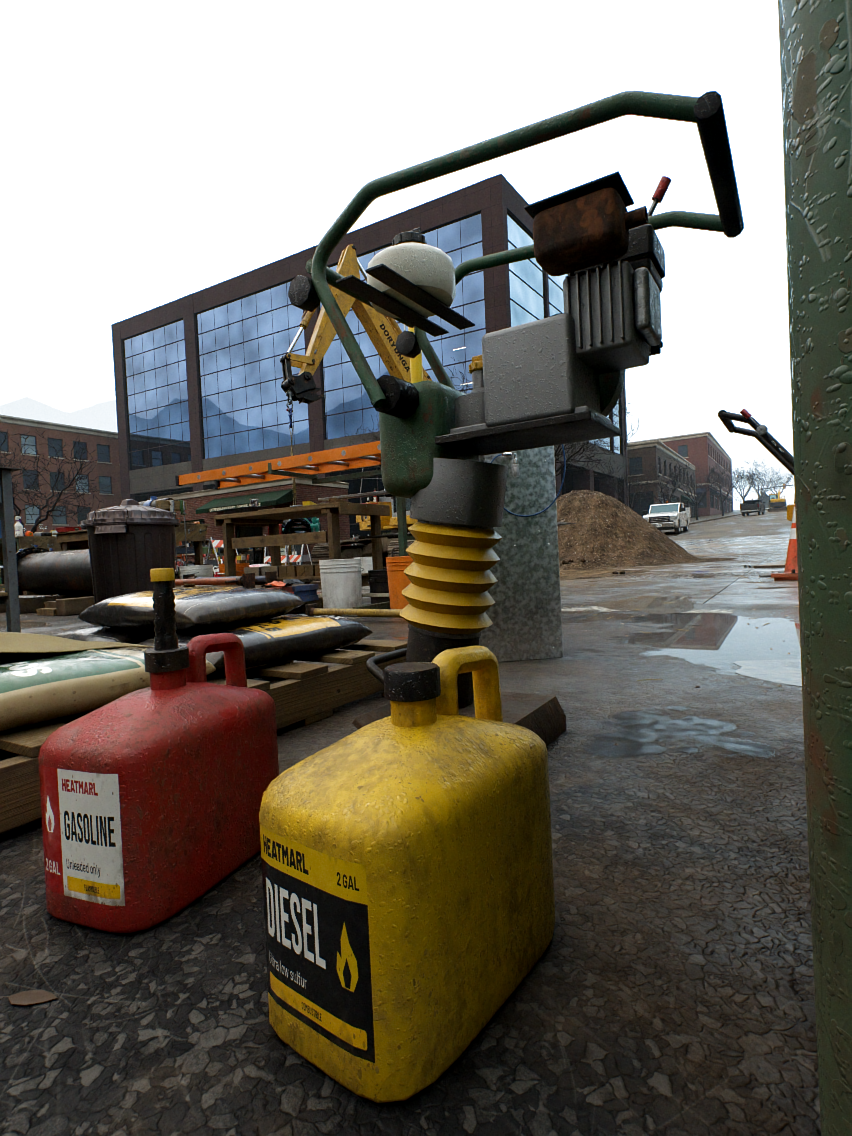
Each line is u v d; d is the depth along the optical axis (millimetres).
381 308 1269
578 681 1694
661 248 1080
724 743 1121
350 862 417
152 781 635
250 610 1555
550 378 995
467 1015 459
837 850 230
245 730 765
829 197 220
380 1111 416
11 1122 423
